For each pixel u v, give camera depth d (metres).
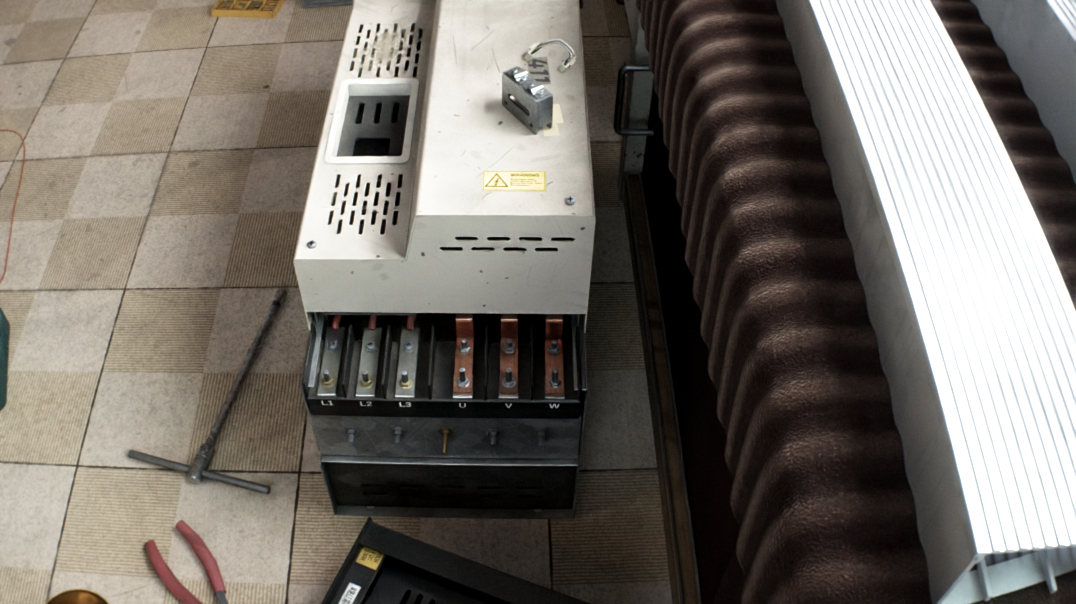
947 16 0.887
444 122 0.995
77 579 1.080
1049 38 0.758
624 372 1.304
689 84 0.837
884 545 0.522
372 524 1.030
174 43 1.801
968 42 0.859
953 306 0.548
